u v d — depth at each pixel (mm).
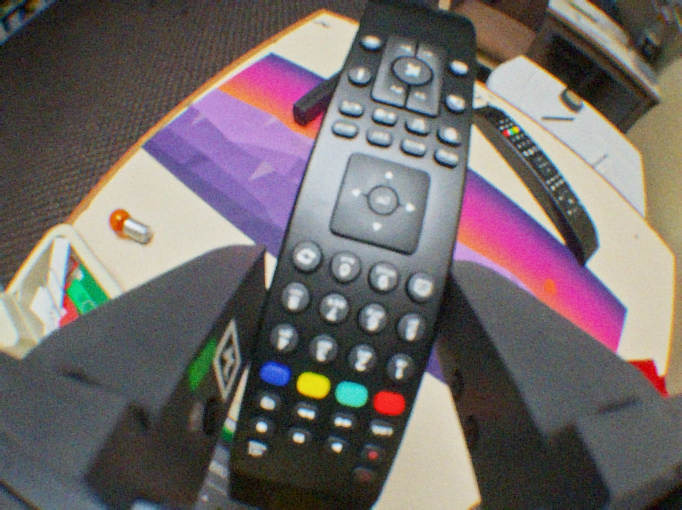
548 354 54
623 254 323
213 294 69
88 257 187
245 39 1465
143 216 267
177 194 279
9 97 1218
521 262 292
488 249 292
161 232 264
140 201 272
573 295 286
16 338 136
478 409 59
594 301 287
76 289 187
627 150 547
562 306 280
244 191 284
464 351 72
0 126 1127
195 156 292
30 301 182
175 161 288
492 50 916
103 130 1165
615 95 919
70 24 1544
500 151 340
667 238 441
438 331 95
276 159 300
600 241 323
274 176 293
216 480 129
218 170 289
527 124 377
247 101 325
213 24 1514
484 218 304
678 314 340
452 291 86
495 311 69
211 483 126
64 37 1468
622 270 313
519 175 331
